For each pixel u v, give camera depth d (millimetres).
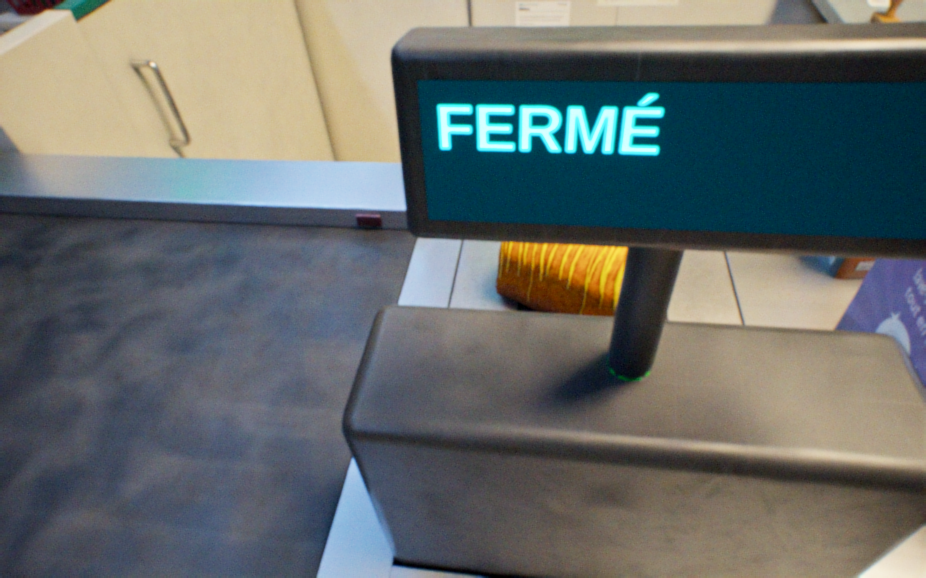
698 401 291
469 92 183
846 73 165
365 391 306
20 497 478
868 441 271
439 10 1615
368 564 423
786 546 320
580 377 305
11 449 510
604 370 308
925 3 1167
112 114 975
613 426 284
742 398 291
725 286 600
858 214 189
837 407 285
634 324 273
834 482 268
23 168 781
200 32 1221
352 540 436
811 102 171
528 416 291
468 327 334
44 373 568
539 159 192
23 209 755
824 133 175
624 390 298
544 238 211
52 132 862
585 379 304
